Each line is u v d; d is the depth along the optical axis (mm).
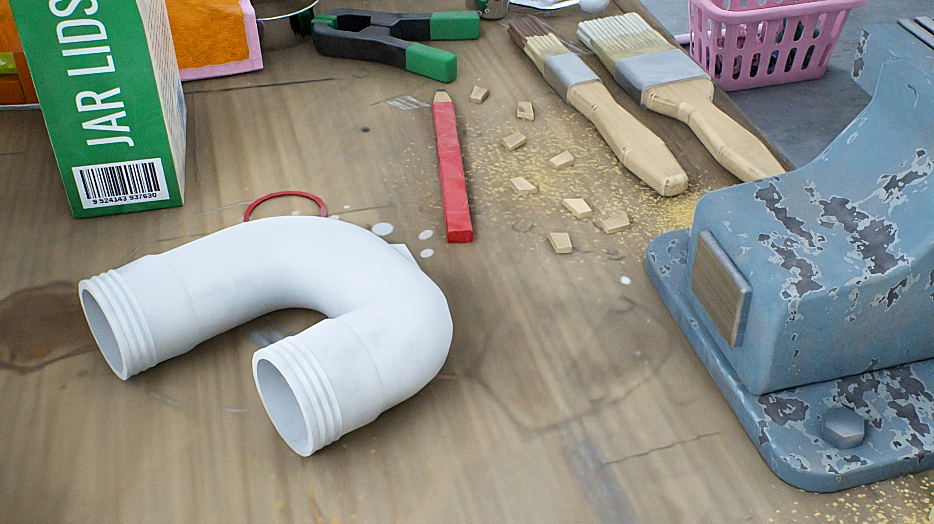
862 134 466
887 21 2805
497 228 574
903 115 448
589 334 507
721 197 471
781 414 445
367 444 453
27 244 567
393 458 447
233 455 449
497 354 496
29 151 640
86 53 526
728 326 453
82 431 460
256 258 490
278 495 432
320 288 489
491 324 513
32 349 501
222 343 504
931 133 432
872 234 440
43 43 519
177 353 482
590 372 486
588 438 454
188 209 591
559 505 426
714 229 463
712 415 464
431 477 438
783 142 2336
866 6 2879
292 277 495
